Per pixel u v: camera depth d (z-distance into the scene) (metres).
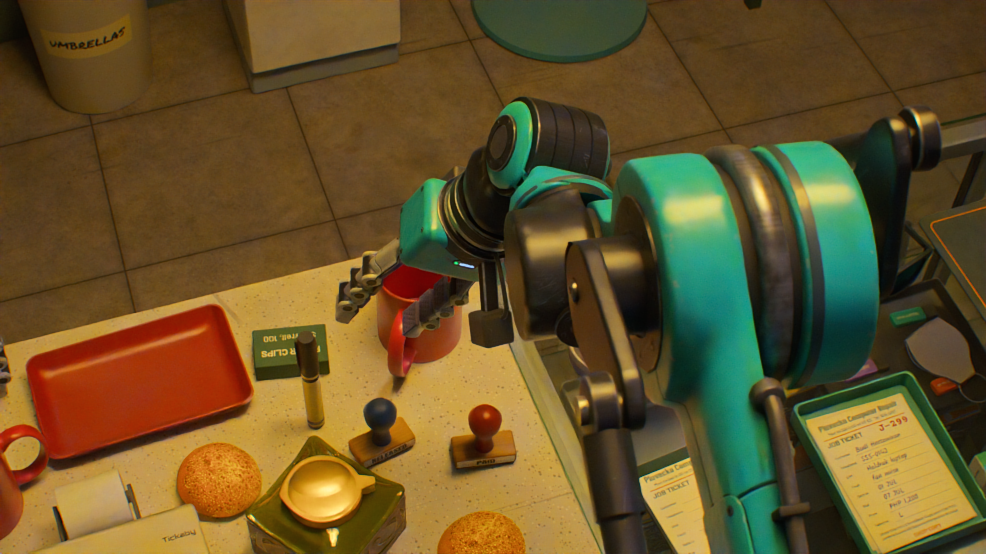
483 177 0.971
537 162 0.920
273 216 2.708
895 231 0.545
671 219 0.526
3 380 1.107
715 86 2.959
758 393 0.511
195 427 1.331
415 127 2.861
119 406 1.338
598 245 0.556
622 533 0.487
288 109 2.886
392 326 1.308
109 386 1.352
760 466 0.512
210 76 2.942
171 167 2.781
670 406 0.565
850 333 0.537
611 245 0.556
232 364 1.365
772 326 0.527
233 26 2.958
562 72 2.971
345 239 2.677
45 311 2.555
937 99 2.960
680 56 3.013
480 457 1.299
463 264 1.038
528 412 1.351
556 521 1.279
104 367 1.365
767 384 0.512
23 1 2.642
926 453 1.323
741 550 0.513
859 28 3.092
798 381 0.556
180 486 1.267
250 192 2.744
